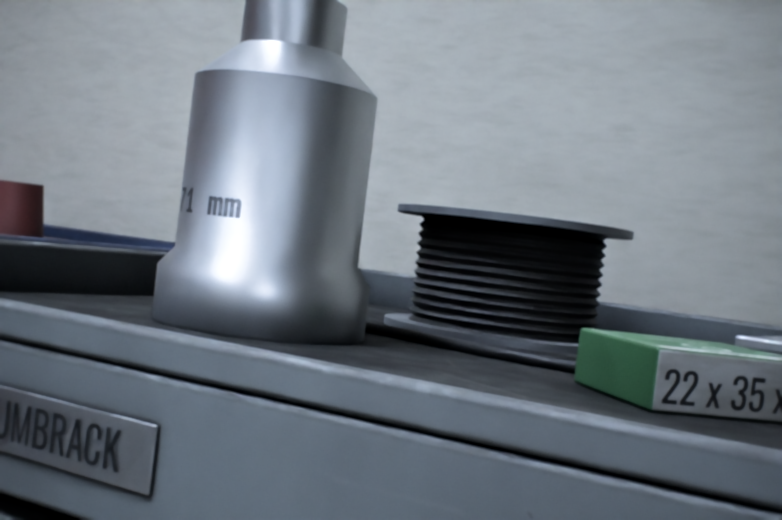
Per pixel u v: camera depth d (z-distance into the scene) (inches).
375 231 23.77
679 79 20.48
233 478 9.56
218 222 13.00
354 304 13.46
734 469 7.39
